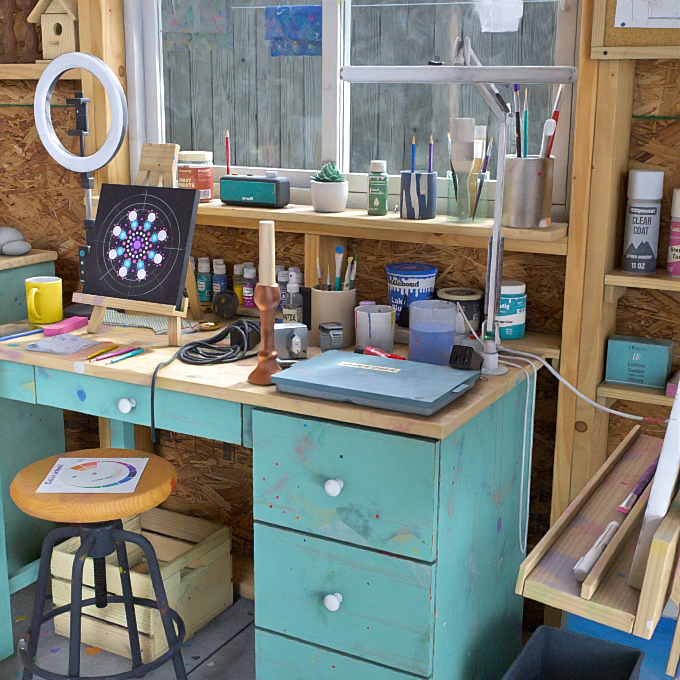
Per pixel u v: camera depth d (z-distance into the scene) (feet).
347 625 5.839
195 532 8.412
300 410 5.680
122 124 7.231
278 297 5.898
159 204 6.905
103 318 7.549
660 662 6.509
